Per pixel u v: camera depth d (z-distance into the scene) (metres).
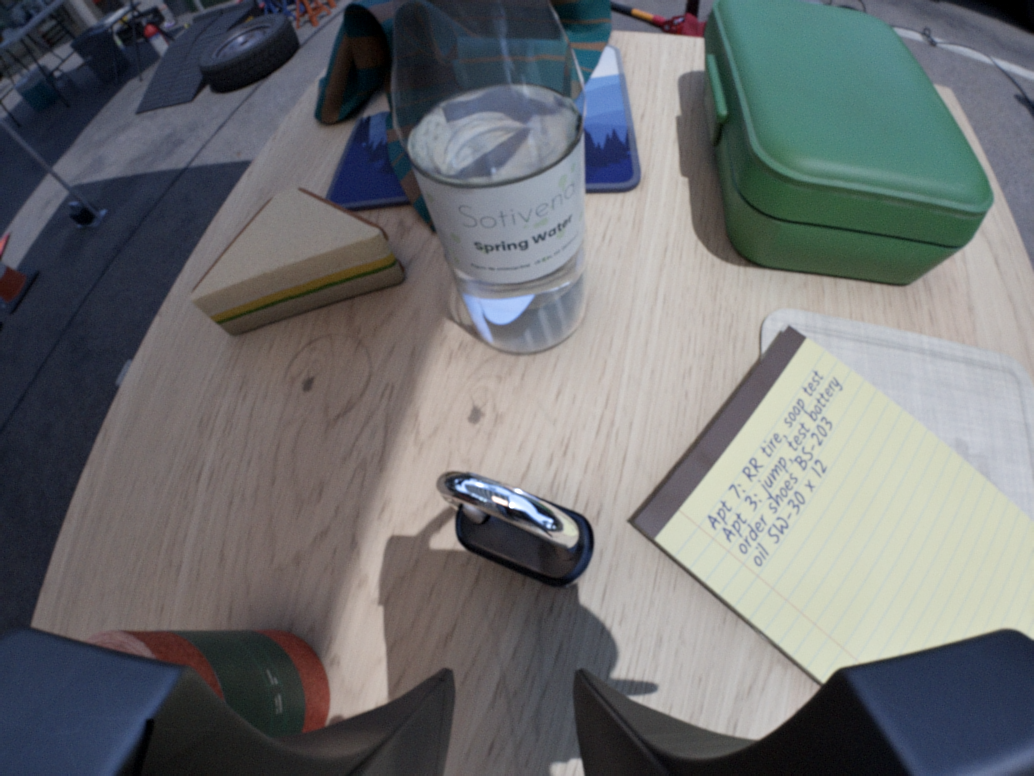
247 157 1.819
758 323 0.229
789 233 0.206
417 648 0.191
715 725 0.162
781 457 0.191
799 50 0.210
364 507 0.220
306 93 0.387
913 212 0.173
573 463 0.215
